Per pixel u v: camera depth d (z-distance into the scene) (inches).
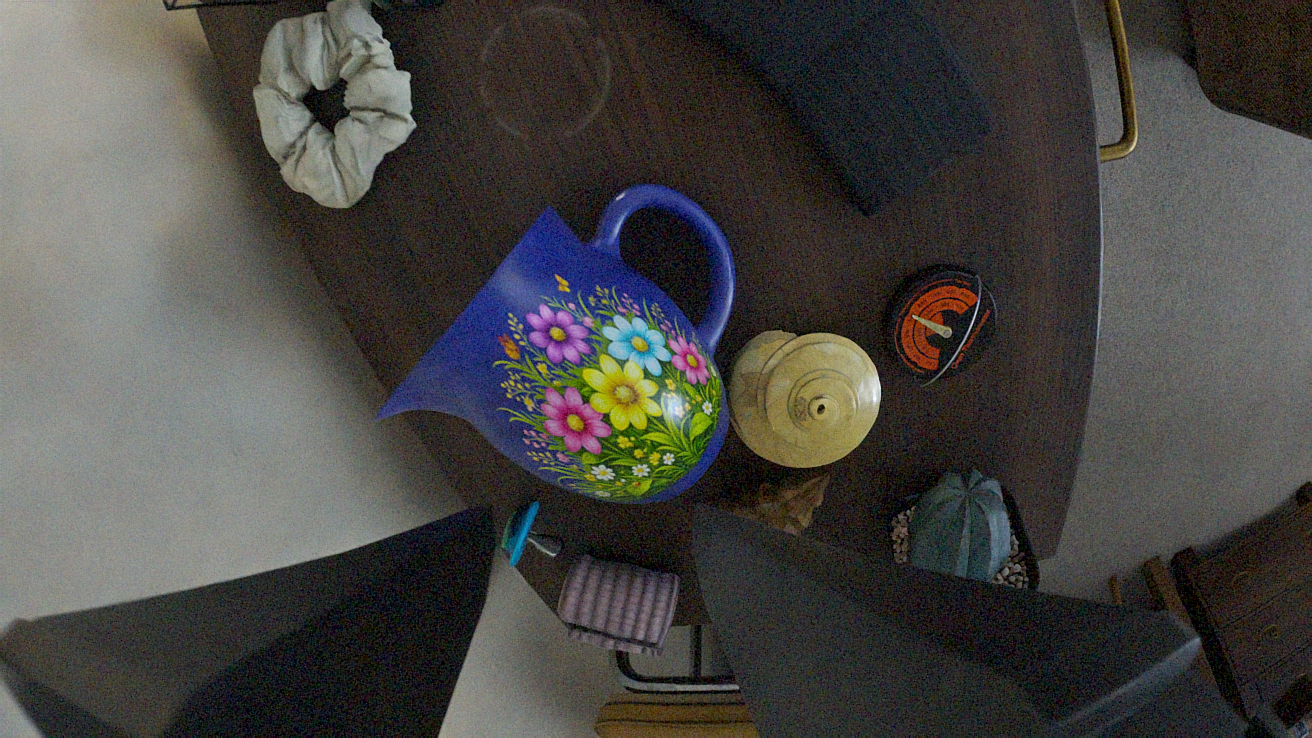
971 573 8.96
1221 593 29.62
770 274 9.50
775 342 9.99
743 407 10.31
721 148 8.43
